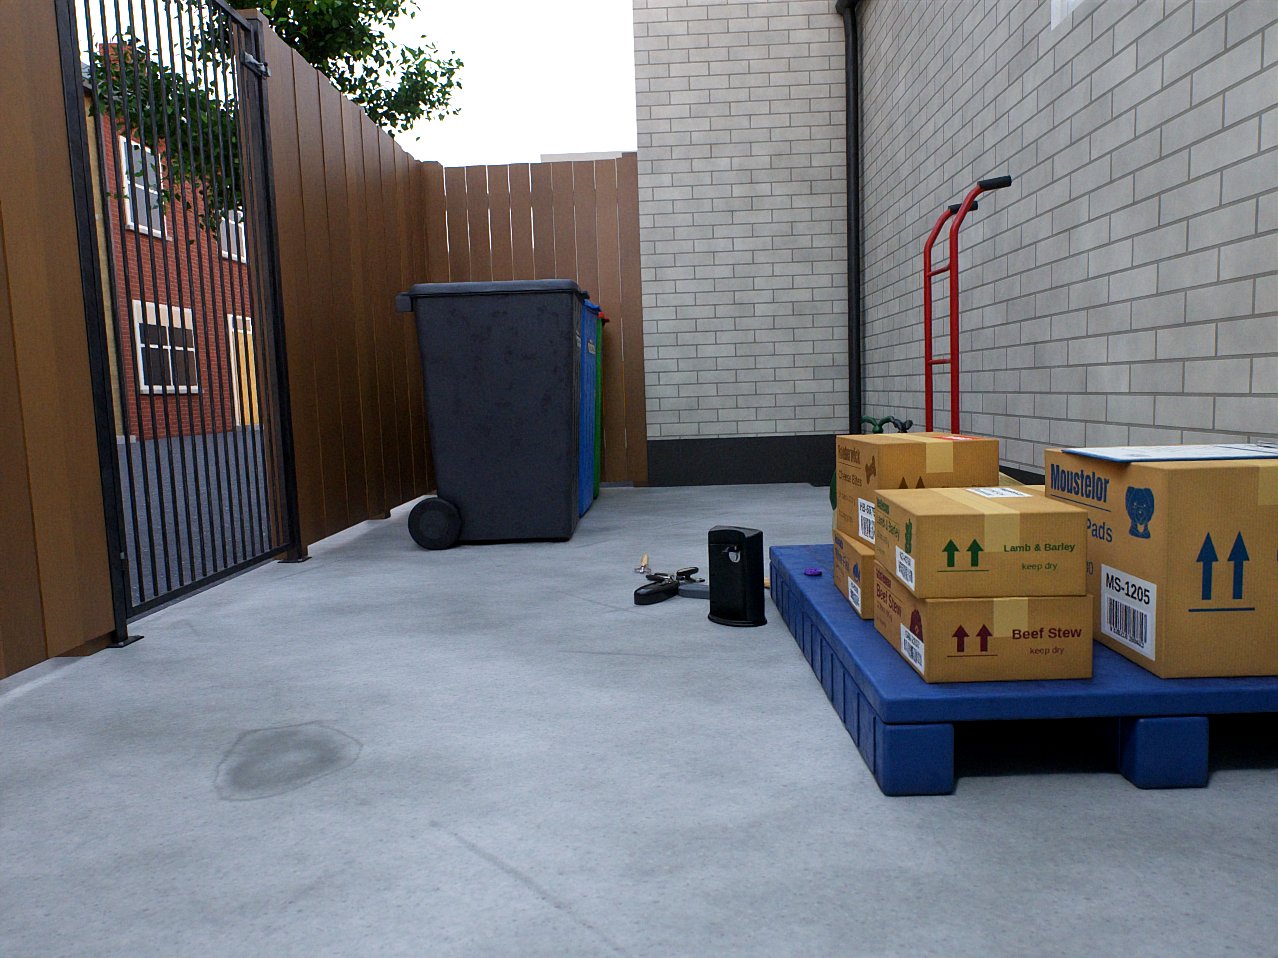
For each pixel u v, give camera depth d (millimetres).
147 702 1743
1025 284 2761
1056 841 1105
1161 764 1226
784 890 1019
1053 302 2566
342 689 1781
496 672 1855
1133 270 2124
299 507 3255
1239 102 1718
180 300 2531
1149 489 1270
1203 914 947
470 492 3385
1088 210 2339
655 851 1115
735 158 5054
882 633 1516
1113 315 2226
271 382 3120
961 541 1252
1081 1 2393
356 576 2914
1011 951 897
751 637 2048
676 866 1078
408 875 1079
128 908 1028
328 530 3524
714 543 2212
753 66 4999
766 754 1396
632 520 3951
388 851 1137
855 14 4954
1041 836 1118
